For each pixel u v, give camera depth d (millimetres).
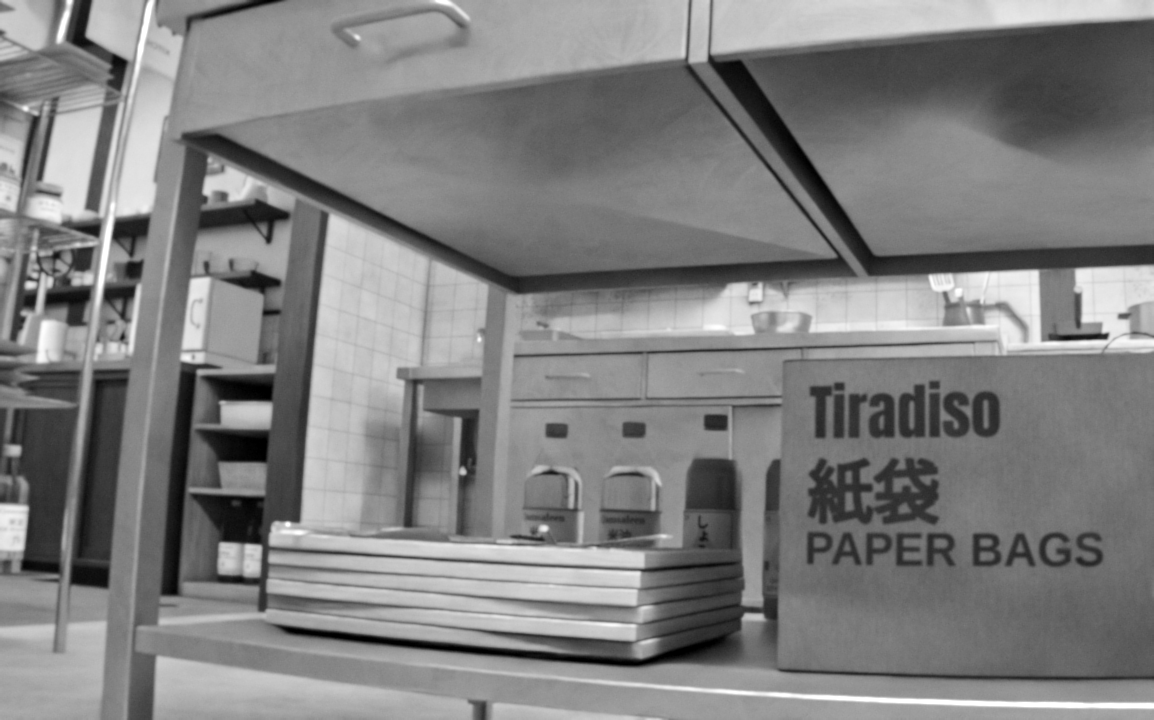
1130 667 764
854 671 811
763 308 3439
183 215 948
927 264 1439
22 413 3600
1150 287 3129
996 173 1068
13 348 1868
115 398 3506
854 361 857
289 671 813
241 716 1424
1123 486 791
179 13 953
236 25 936
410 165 1061
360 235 3402
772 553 1296
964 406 831
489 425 1548
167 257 929
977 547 808
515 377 2963
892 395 845
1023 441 815
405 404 3298
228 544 3437
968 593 802
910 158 1033
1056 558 793
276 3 926
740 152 1025
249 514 3690
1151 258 1361
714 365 2813
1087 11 719
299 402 3086
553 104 908
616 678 757
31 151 2133
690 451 2796
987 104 895
